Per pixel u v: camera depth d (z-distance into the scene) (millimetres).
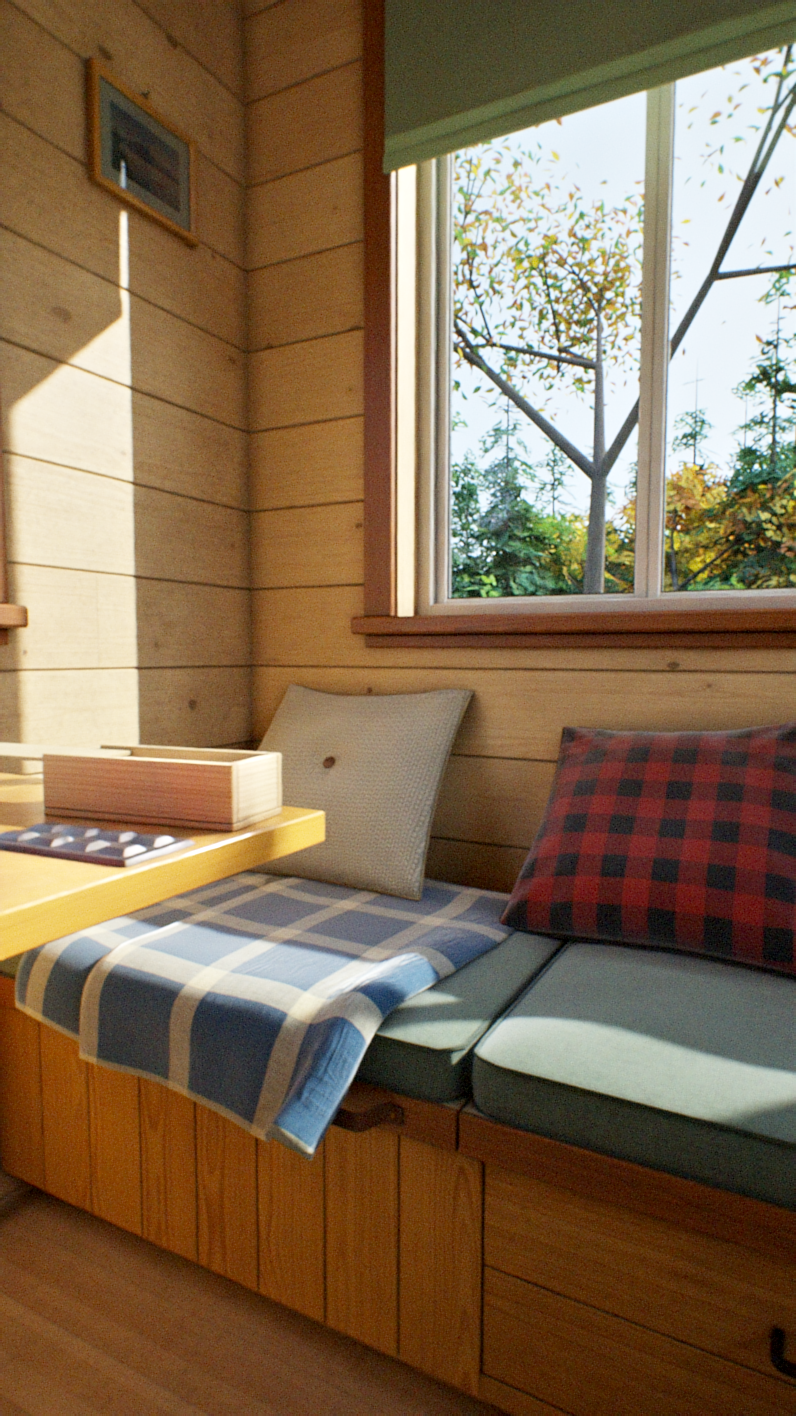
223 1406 914
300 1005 908
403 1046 852
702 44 1189
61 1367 963
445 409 1574
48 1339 1003
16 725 1218
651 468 1399
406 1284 886
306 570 1628
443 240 1552
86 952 1079
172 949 1052
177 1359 975
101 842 513
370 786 1366
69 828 548
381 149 1464
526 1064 799
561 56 1286
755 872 1032
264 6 1581
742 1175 694
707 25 1184
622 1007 911
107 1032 1006
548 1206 799
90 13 1285
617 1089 755
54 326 1249
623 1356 773
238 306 1628
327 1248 935
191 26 1482
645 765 1210
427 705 1455
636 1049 817
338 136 1524
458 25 1363
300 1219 951
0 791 731
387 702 1487
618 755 1250
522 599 1527
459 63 1367
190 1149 1030
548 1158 774
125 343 1374
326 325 1566
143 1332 1013
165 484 1469
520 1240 816
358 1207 910
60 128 1245
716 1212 702
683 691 1298
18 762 1223
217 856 536
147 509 1434
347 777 1394
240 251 1626
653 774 1192
